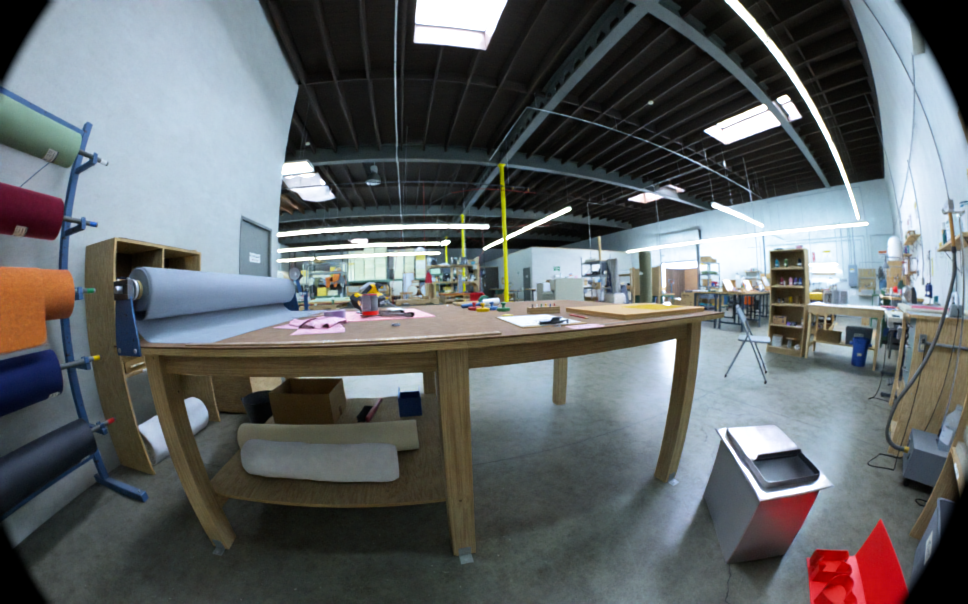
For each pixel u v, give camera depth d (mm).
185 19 751
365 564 741
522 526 979
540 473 1364
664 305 1184
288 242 16383
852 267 3826
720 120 4092
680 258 12230
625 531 843
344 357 736
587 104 4840
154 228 1254
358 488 914
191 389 1559
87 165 419
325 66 3448
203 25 987
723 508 679
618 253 15769
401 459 1151
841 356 1799
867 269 3256
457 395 791
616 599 534
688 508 855
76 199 474
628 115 4851
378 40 3118
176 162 1368
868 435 535
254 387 1915
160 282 561
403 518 1032
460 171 9166
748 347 3221
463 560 800
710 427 1471
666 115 4808
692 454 1246
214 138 1820
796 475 497
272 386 2256
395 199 11819
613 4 2186
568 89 3927
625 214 13566
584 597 576
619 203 11674
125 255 972
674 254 12605
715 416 1595
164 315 608
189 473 573
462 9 2821
